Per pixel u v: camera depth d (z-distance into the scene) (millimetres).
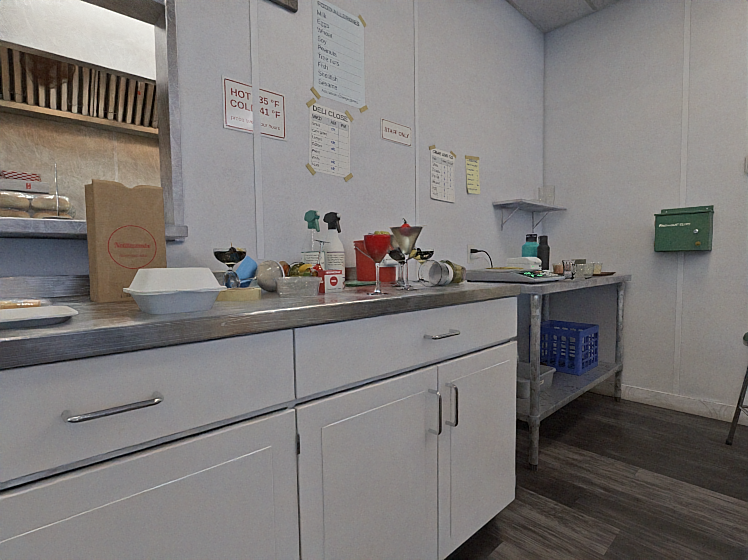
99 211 874
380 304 890
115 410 524
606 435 2146
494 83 2518
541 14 2733
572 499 1580
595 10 2686
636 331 2626
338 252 1529
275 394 731
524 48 2767
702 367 2374
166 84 1239
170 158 1246
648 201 2536
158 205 963
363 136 1789
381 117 1860
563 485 1680
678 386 2465
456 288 1166
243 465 690
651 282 2548
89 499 540
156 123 2969
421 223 2084
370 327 887
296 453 763
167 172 1278
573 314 2924
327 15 1629
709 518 1444
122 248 909
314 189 1621
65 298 1014
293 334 759
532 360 1766
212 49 1322
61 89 2528
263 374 712
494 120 2533
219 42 1337
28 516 496
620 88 2616
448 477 1113
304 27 1559
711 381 2346
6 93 2396
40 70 2407
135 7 1215
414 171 2031
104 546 552
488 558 1275
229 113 1367
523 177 2823
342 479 845
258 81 1433
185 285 681
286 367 744
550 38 2935
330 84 1653
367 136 1805
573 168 2867
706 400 2368
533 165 2921
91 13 1906
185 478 624
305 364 773
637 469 1794
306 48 1569
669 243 2340
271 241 1498
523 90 2778
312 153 1606
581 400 2683
